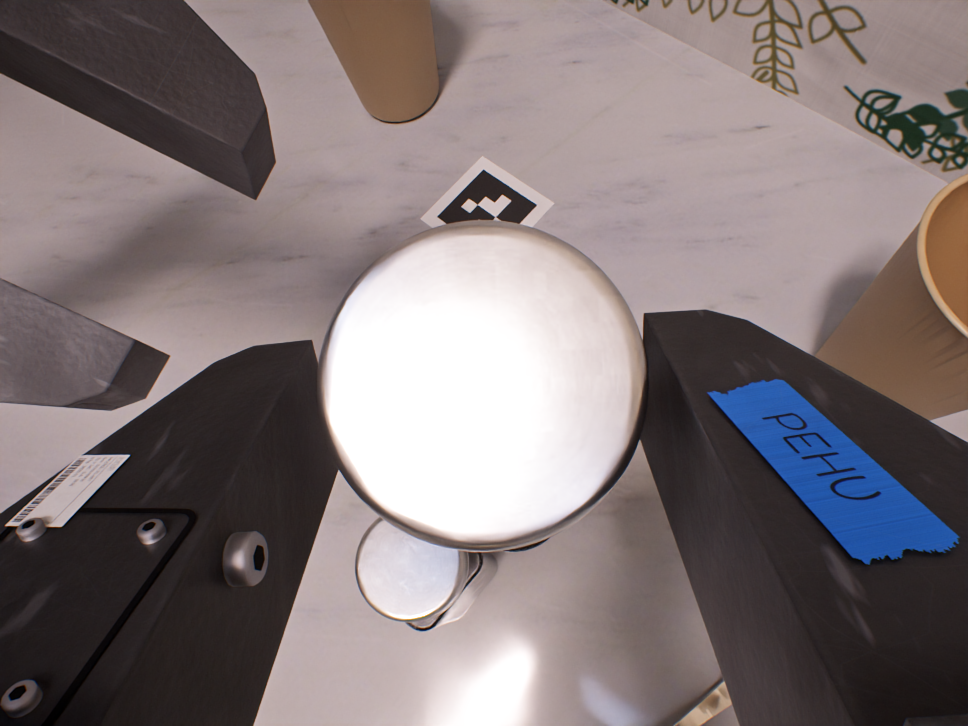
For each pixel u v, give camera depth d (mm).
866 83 395
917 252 233
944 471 62
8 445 413
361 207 449
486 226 87
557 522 82
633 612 339
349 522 372
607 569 348
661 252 412
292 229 449
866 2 356
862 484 61
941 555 53
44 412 419
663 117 449
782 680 53
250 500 75
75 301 447
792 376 80
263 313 427
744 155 431
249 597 73
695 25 452
